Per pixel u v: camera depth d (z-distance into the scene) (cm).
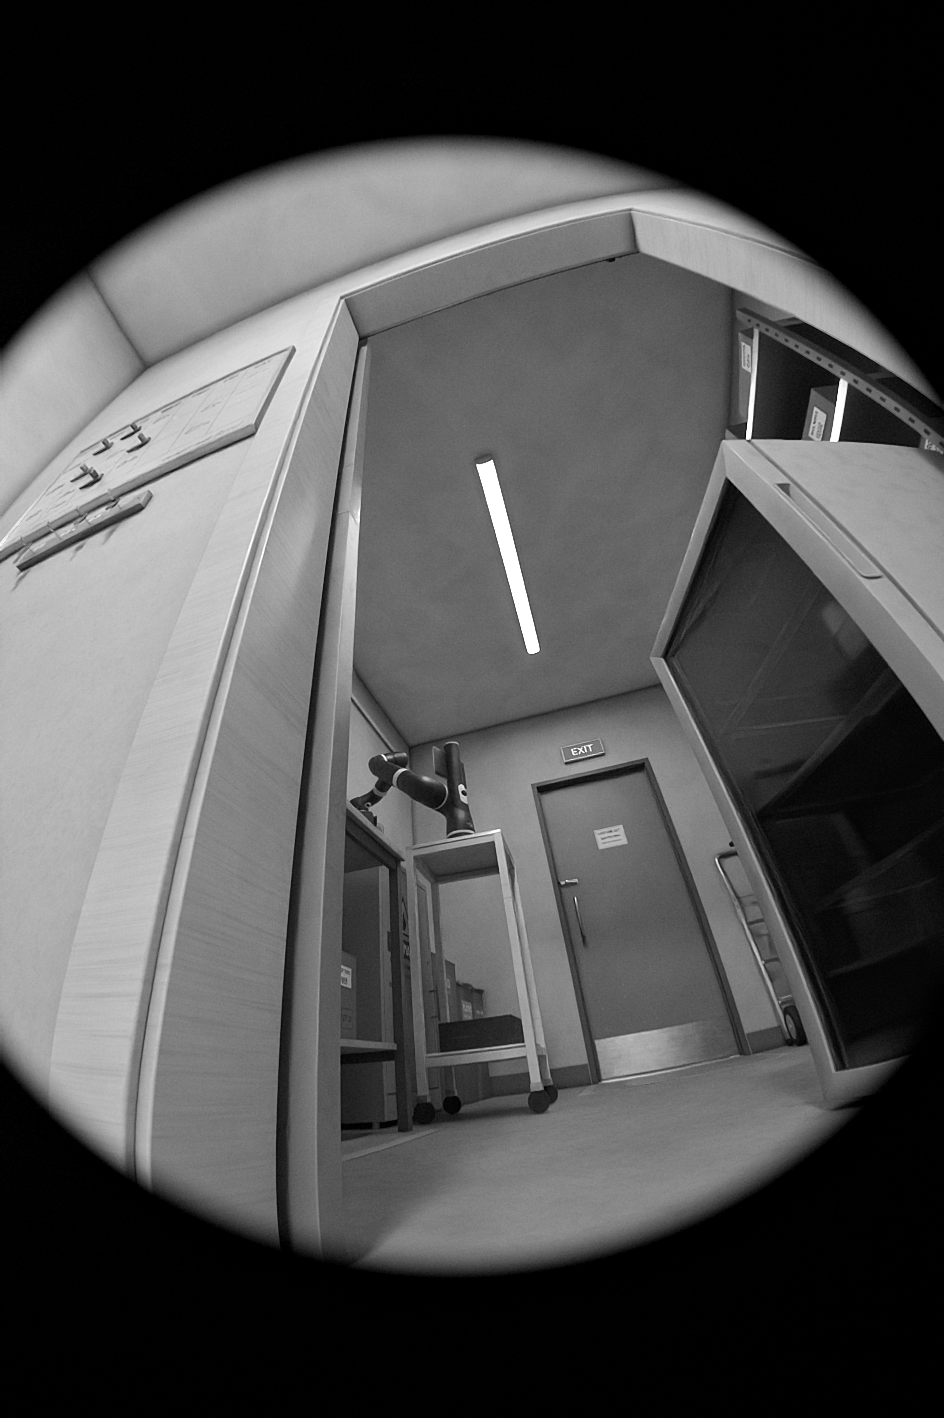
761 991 269.5
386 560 295.8
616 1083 239.0
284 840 42.8
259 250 171.0
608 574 319.1
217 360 142.6
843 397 101.4
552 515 282.1
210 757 36.4
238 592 47.8
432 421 235.3
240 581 48.7
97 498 84.8
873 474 63.8
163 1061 24.4
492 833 207.1
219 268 173.8
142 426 112.4
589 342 211.4
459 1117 164.3
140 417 127.1
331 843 46.9
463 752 432.4
